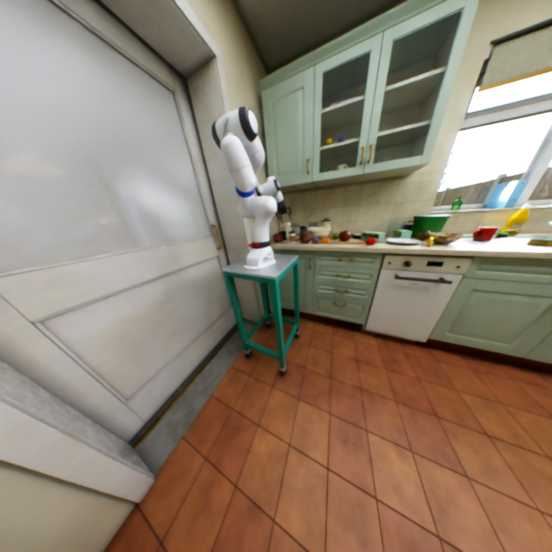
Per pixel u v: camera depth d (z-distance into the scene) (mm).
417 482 542
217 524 490
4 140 381
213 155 901
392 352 1064
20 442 305
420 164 843
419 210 1141
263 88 988
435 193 1064
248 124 500
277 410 785
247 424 737
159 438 706
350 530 466
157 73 673
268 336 1296
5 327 398
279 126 1047
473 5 588
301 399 827
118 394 645
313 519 488
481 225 1035
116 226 603
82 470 393
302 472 584
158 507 526
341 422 721
